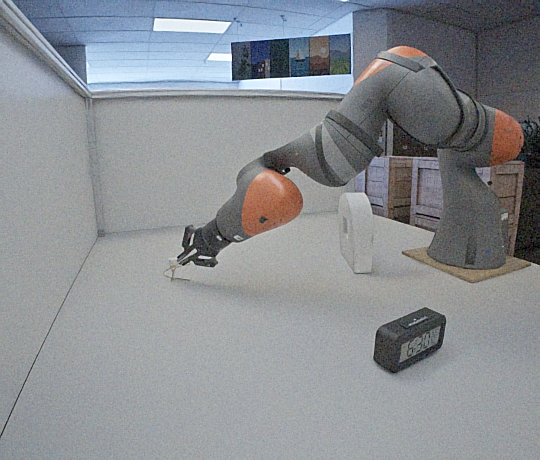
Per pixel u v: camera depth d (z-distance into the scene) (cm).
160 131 146.7
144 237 139.1
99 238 139.0
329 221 160.5
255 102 158.7
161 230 150.6
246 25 503.8
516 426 37.6
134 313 73.1
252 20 482.8
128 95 136.0
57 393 46.0
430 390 46.6
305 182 176.7
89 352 57.5
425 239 126.1
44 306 63.8
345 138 64.8
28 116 62.8
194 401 46.4
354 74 468.6
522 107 447.8
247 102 157.4
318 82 562.2
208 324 68.7
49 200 75.5
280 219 75.6
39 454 34.7
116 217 147.9
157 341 62.1
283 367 54.3
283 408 45.0
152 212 153.2
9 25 49.1
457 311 69.8
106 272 98.6
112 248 123.8
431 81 56.7
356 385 49.1
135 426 41.0
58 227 81.5
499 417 39.5
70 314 71.7
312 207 181.2
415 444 37.2
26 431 38.0
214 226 81.7
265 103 160.4
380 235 133.6
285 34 554.1
